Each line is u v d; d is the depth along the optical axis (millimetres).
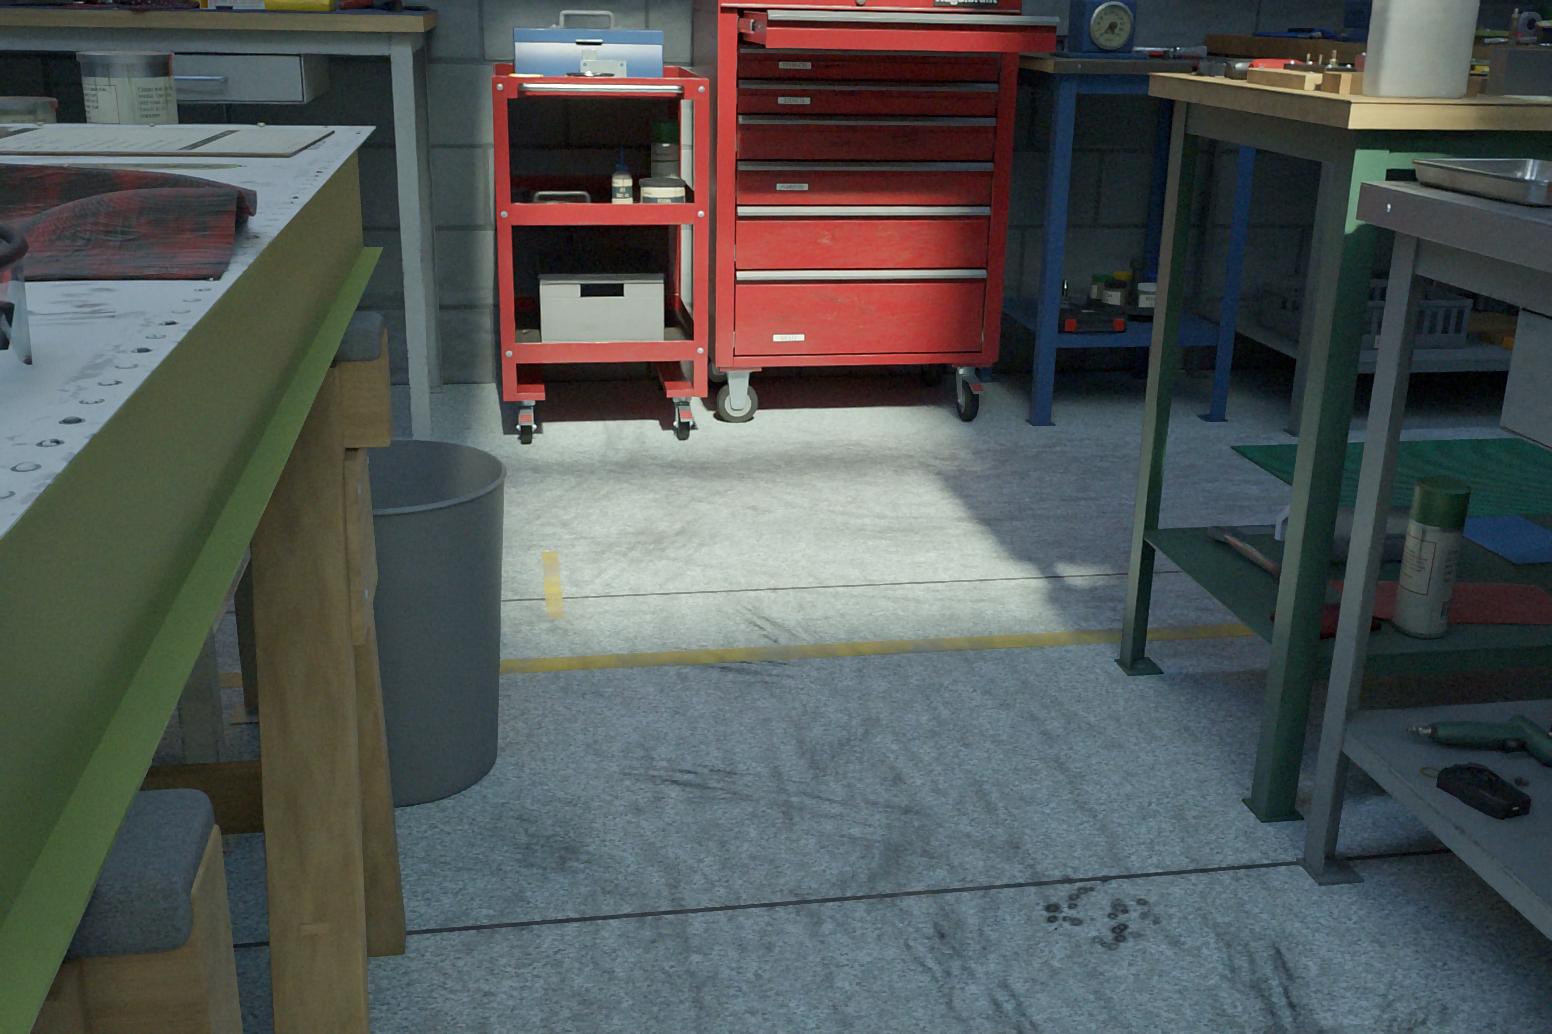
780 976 1612
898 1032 1529
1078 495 3204
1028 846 1871
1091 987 1605
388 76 3714
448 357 3954
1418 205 1513
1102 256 4171
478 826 1886
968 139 3508
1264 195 4195
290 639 1200
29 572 461
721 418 3719
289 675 1201
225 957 509
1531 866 1470
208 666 1743
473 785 1983
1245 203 3632
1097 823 1927
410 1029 1516
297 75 3056
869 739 2131
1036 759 2086
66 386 519
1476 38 3589
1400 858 1863
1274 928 1715
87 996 474
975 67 3459
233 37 3007
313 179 1082
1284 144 1838
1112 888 1786
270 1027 1513
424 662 1861
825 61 3398
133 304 654
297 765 1207
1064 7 3941
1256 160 4160
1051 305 3630
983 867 1823
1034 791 2001
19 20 2904
